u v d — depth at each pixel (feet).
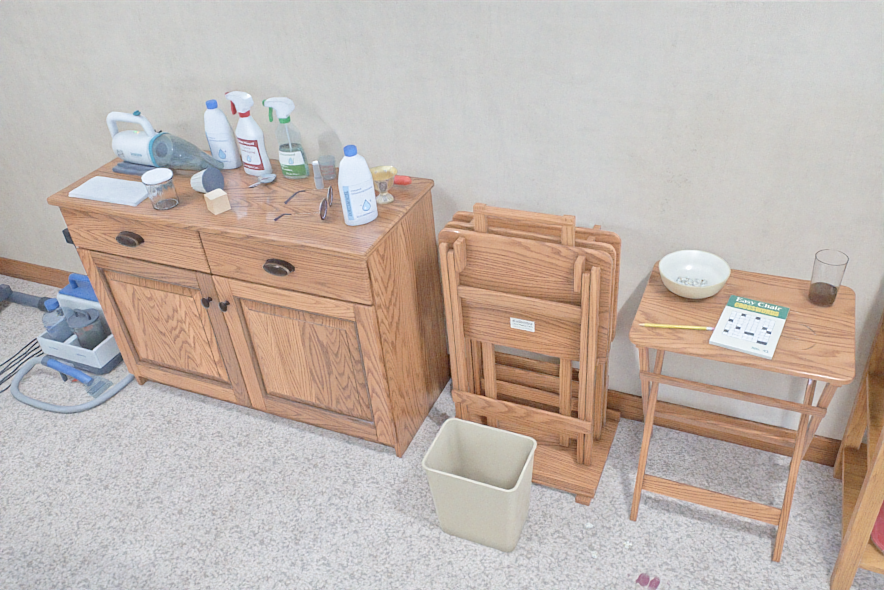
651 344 5.788
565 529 7.037
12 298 10.839
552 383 7.669
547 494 7.383
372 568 6.866
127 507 7.696
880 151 5.648
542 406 8.221
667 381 6.308
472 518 6.744
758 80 5.709
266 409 8.326
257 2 7.112
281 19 7.109
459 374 7.475
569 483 7.236
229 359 8.064
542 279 6.574
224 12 7.327
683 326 5.879
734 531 6.879
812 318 5.868
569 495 7.352
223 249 7.093
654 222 6.718
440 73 6.749
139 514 7.608
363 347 7.070
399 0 6.518
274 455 8.109
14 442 8.619
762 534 6.831
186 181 7.757
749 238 6.443
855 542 5.939
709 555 6.699
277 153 8.067
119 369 9.544
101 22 8.038
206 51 7.684
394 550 7.003
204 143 8.422
